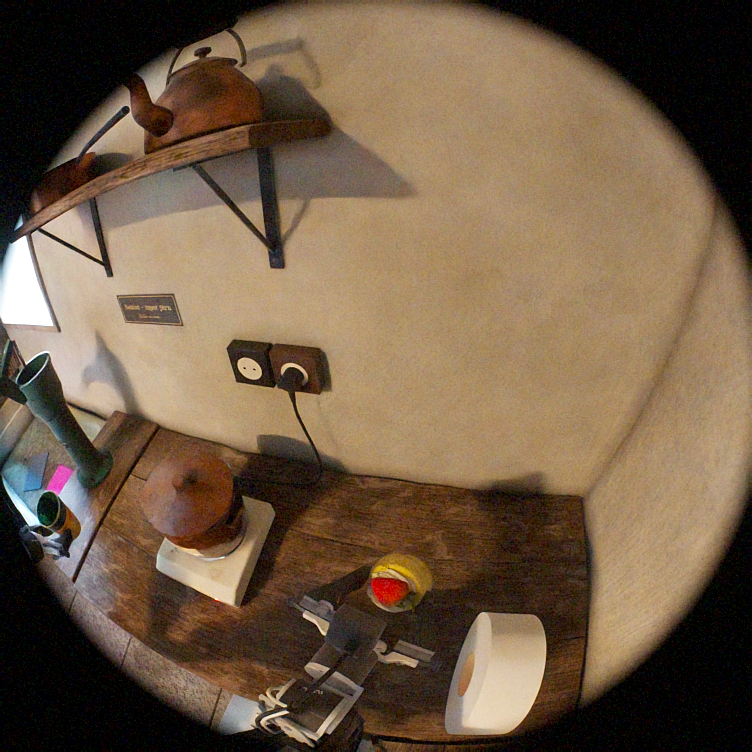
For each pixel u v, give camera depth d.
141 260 0.549
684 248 0.338
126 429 0.880
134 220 0.492
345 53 0.289
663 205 0.314
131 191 0.452
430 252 0.460
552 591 0.559
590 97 0.257
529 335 0.507
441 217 0.425
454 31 0.244
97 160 0.404
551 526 0.679
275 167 0.413
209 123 0.244
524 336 0.511
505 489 0.765
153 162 0.234
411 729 0.358
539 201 0.377
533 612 0.530
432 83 0.305
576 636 0.465
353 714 0.238
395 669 0.465
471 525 0.702
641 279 0.397
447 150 0.363
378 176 0.404
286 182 0.426
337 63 0.300
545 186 0.362
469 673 0.399
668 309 0.408
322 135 0.357
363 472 0.818
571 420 0.595
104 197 0.460
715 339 0.319
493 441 0.669
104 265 0.555
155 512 0.491
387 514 0.731
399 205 0.425
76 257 0.567
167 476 0.547
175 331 0.651
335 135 0.373
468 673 0.399
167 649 0.437
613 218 0.357
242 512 0.580
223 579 0.540
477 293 0.484
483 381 0.581
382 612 0.560
